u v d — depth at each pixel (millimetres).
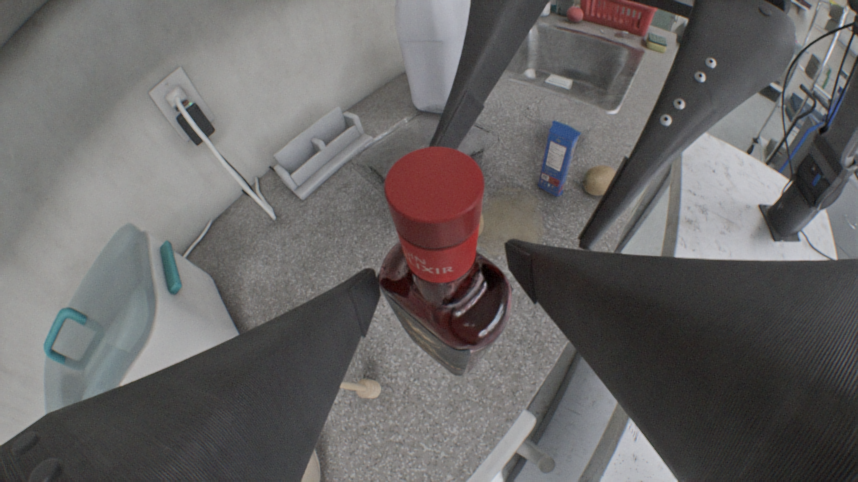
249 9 343
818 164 168
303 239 413
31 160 129
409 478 217
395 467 225
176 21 259
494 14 93
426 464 225
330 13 462
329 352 52
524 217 380
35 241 158
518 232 367
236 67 383
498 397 257
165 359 195
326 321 56
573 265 52
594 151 436
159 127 320
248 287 375
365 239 396
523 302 313
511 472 694
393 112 579
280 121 508
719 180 349
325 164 492
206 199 448
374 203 434
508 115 519
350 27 514
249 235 436
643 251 1217
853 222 434
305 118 551
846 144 106
